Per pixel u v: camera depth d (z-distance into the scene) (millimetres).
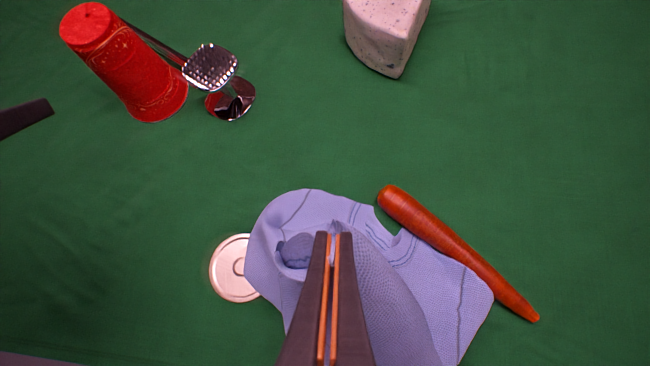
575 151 334
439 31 393
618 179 321
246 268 325
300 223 337
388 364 188
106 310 332
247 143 374
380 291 137
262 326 313
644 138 331
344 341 68
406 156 350
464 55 380
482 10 396
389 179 344
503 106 356
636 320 284
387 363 187
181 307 325
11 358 328
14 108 226
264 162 364
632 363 275
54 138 402
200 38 427
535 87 359
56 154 394
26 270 353
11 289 349
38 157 395
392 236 321
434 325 290
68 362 321
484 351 288
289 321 286
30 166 393
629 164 324
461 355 279
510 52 375
